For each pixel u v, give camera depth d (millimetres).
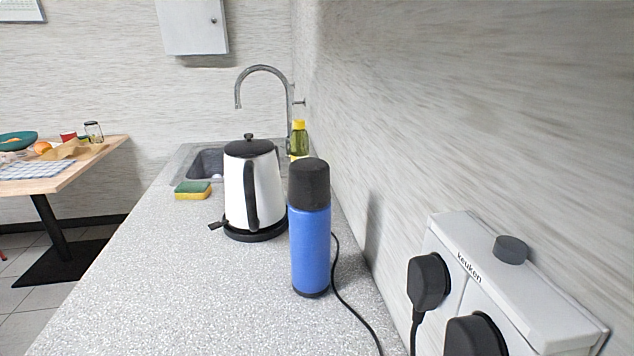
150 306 541
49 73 1828
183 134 2115
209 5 1685
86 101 1926
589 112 175
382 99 489
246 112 2120
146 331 495
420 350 419
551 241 206
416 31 365
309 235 489
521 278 205
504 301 192
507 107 235
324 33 911
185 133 2114
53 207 2186
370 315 520
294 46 1832
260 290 573
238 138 2191
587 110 176
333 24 787
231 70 1987
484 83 257
